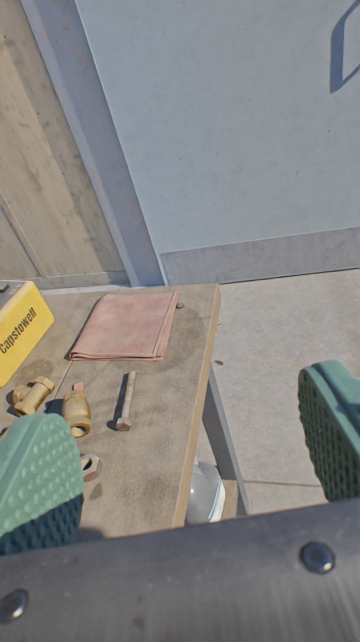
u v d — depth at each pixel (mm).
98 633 52
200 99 1559
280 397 1551
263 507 1265
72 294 834
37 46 1604
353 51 1409
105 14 1412
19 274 2471
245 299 2025
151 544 62
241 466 1380
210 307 705
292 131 1603
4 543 84
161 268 2120
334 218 1831
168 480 485
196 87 1533
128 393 582
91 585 58
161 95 1564
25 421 113
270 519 62
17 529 91
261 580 54
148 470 500
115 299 767
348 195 1753
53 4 1458
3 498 88
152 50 1468
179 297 746
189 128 1635
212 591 54
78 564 61
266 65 1463
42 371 679
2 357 656
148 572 58
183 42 1442
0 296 692
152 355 638
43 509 103
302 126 1587
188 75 1509
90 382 635
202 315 694
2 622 56
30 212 2147
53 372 671
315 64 1446
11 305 671
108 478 504
